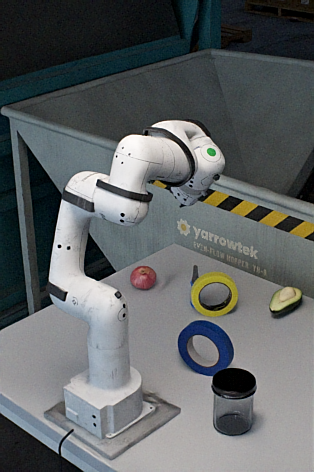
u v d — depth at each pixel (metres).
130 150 1.453
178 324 1.958
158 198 2.477
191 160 1.555
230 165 3.275
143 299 2.066
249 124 3.386
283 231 2.177
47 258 3.657
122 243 2.671
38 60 3.289
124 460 1.530
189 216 2.410
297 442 1.566
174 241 2.492
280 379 1.752
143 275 2.088
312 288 2.173
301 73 3.400
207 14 3.876
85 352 1.857
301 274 2.184
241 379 1.571
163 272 2.191
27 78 3.273
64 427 1.606
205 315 1.993
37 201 3.512
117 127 3.099
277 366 1.796
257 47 7.953
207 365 1.761
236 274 2.174
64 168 2.753
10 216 3.425
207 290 2.101
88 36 3.446
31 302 3.220
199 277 1.961
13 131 2.914
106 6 3.469
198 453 1.544
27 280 3.186
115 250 2.709
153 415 1.631
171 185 1.581
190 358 1.773
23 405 1.684
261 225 2.225
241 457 1.531
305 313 1.992
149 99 3.266
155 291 2.101
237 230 2.294
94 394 1.573
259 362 1.811
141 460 1.529
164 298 2.069
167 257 2.267
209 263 2.232
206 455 1.539
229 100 3.474
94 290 1.521
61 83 3.339
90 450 1.556
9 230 3.443
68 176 2.752
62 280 1.557
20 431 2.852
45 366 1.809
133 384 1.600
